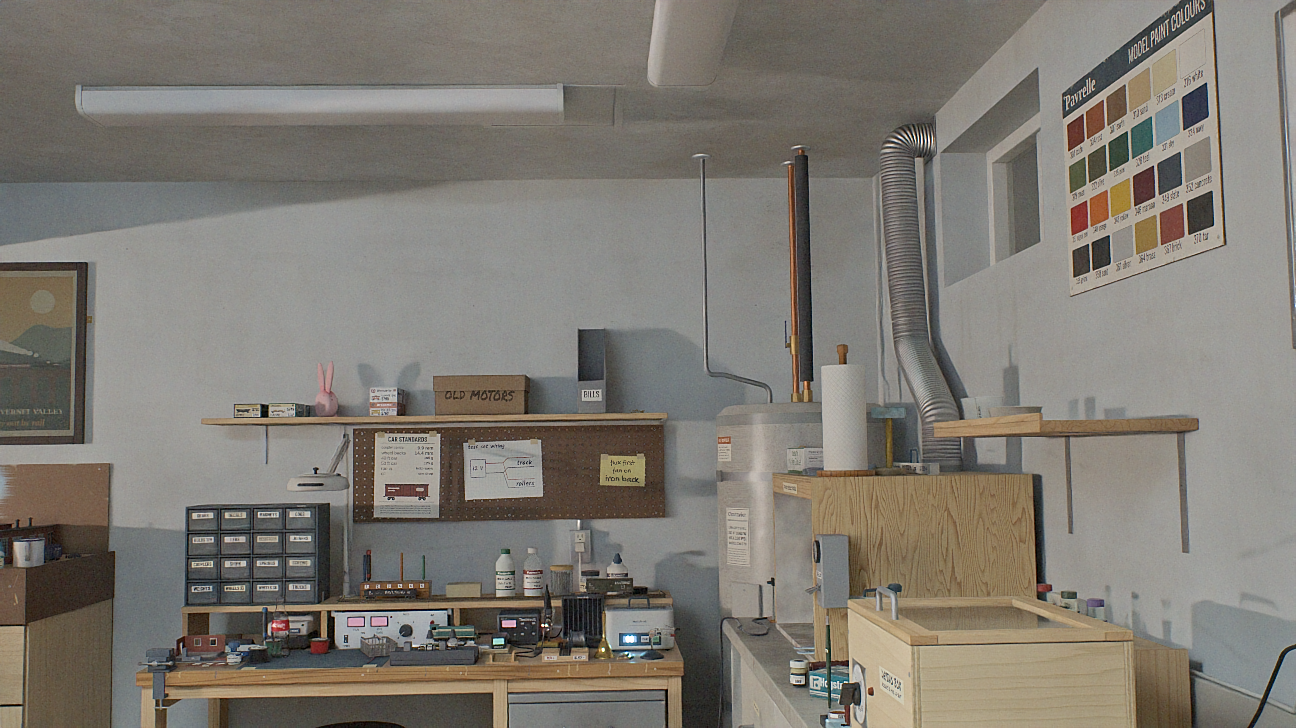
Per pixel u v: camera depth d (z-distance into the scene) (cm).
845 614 254.1
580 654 333.7
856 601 180.7
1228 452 181.8
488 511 399.3
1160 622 204.6
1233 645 181.0
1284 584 167.2
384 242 406.7
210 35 266.2
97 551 394.9
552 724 329.6
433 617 363.1
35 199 403.5
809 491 258.4
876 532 255.6
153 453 398.9
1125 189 215.3
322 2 248.0
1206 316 188.0
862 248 412.5
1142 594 211.3
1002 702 146.6
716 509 404.3
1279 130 167.2
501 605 363.0
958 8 256.4
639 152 375.4
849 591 248.5
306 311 404.1
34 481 395.8
